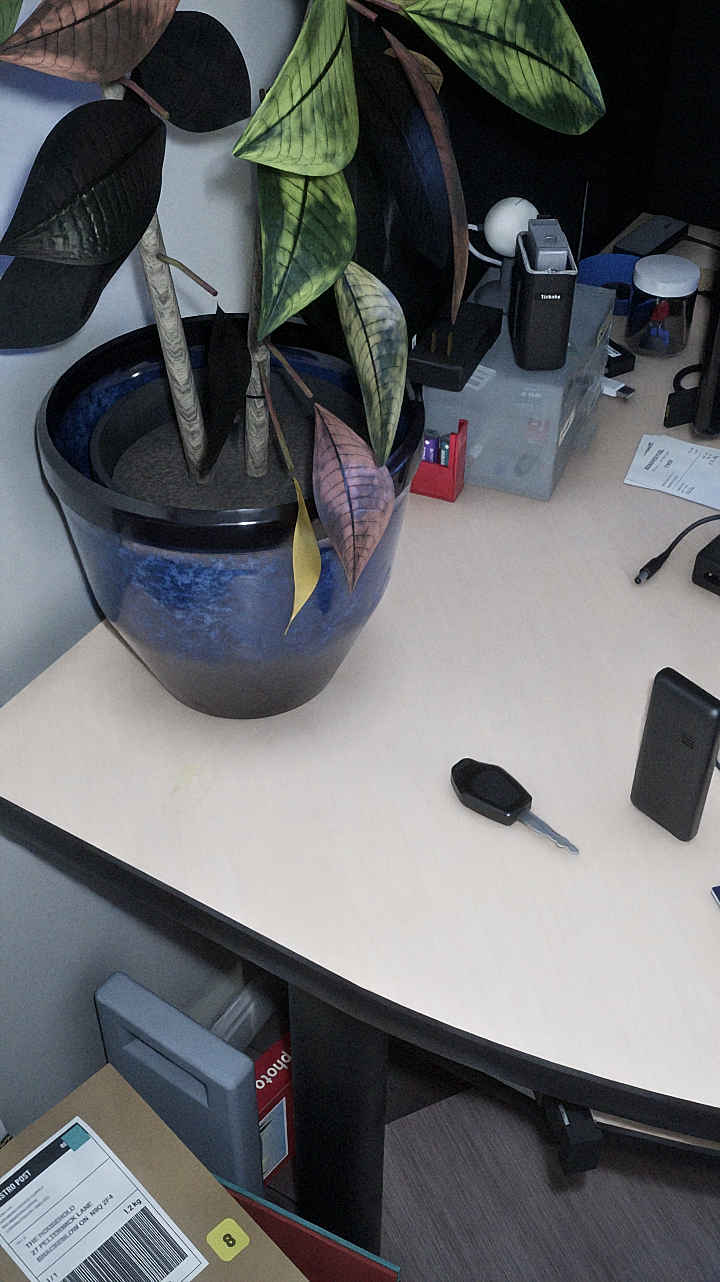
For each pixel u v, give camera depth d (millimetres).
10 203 800
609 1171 1476
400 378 715
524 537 1077
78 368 863
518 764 895
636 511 1104
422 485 1111
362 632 991
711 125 1424
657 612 1010
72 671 958
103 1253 1002
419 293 1113
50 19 505
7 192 795
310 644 842
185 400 785
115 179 574
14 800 868
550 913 806
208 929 811
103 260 576
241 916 802
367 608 863
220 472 854
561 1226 1430
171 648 837
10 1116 1190
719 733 782
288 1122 1432
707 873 829
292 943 789
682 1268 1399
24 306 743
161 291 720
